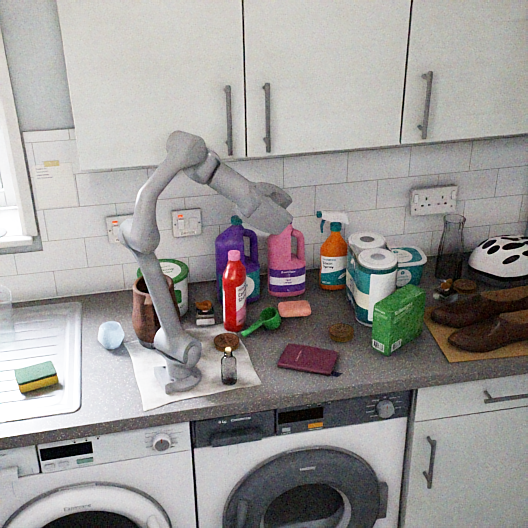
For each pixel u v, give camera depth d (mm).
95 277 2323
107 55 1714
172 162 1686
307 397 1919
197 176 1749
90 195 2197
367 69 1855
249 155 1895
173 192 2246
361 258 2106
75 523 2460
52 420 1831
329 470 2087
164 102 1789
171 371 1919
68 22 1666
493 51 1902
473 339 2048
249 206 1791
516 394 2120
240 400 1886
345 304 2275
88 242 2264
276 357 2043
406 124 1945
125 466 1990
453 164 2398
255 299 2286
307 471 2071
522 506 2343
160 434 1952
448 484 2233
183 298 2204
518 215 2540
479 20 1857
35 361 2046
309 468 2069
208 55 1760
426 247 2524
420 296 2057
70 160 2138
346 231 2431
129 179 2199
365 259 2101
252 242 2220
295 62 1809
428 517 2280
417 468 2176
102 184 2189
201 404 1875
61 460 1932
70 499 1953
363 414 2074
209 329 2161
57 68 2025
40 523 1956
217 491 2099
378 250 2147
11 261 2242
